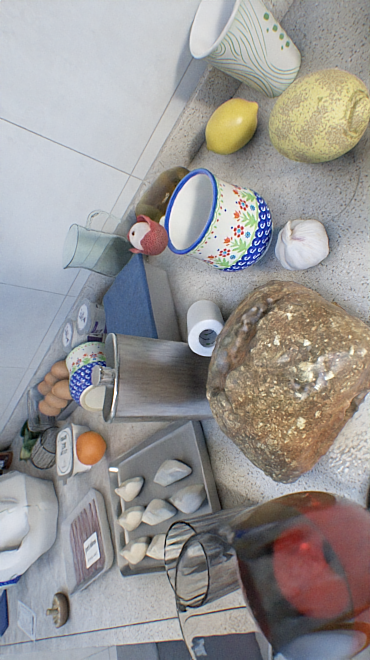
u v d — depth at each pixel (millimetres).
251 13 344
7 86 431
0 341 817
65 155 516
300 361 275
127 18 409
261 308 316
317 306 291
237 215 359
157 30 426
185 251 368
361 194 328
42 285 711
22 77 428
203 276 501
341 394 273
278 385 280
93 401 604
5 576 749
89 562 623
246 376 295
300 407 275
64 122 480
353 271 325
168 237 402
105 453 675
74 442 702
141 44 433
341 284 333
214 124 432
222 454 429
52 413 823
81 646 659
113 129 505
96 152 525
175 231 411
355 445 305
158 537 472
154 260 615
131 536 563
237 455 410
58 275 701
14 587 1033
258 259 416
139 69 454
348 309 324
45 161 515
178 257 557
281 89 415
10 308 739
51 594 804
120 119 496
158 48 441
